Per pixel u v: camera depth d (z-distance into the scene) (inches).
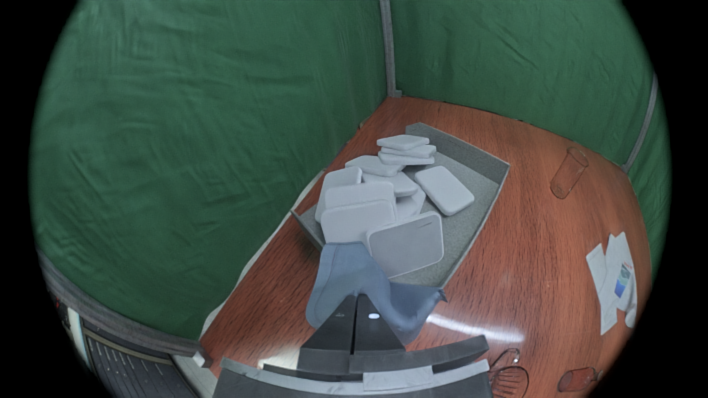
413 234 9.52
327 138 20.33
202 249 10.28
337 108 20.86
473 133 22.36
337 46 17.09
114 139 4.38
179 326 7.89
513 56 17.99
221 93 9.42
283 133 15.25
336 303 5.69
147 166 6.41
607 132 11.85
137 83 4.71
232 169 11.48
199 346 8.60
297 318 11.04
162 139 6.90
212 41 7.63
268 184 14.87
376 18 22.29
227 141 10.73
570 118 16.81
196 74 7.58
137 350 13.08
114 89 3.63
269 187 15.03
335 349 2.12
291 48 12.70
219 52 8.34
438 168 14.44
